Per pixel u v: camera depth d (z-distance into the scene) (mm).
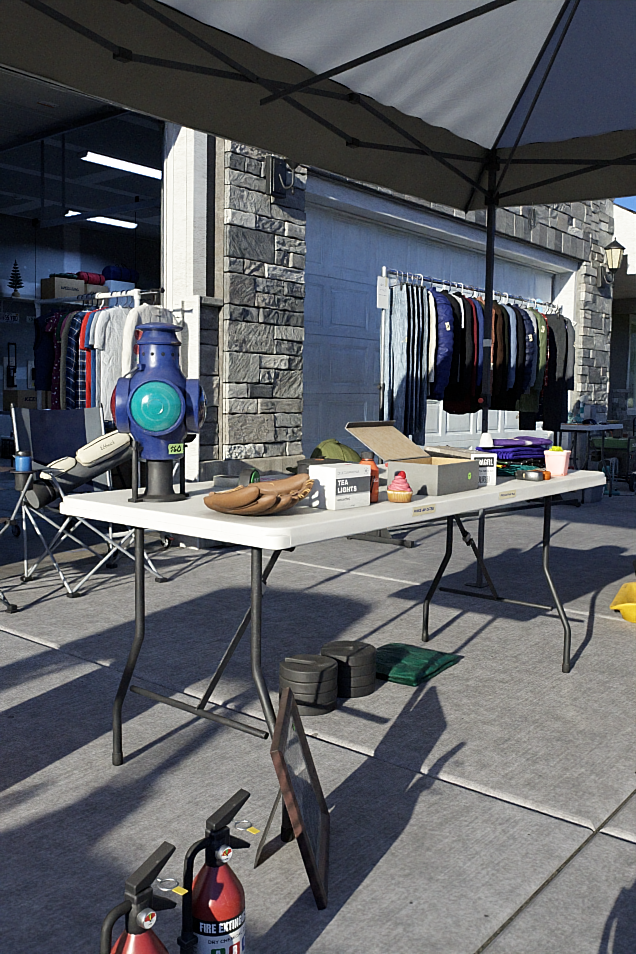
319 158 3780
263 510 1856
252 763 2356
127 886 1158
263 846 1922
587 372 10178
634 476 9154
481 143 4300
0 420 12264
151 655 3301
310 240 6619
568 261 9765
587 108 3900
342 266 6958
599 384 10519
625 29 3413
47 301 5809
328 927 1629
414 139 3780
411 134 3946
